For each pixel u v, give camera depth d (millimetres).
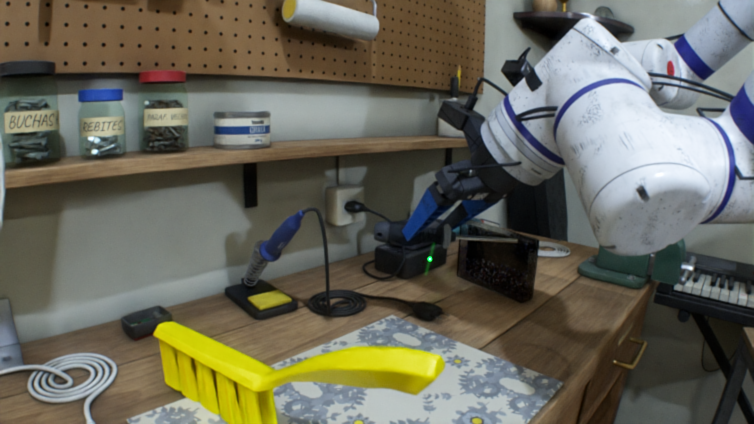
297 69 749
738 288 947
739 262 1090
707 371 1204
